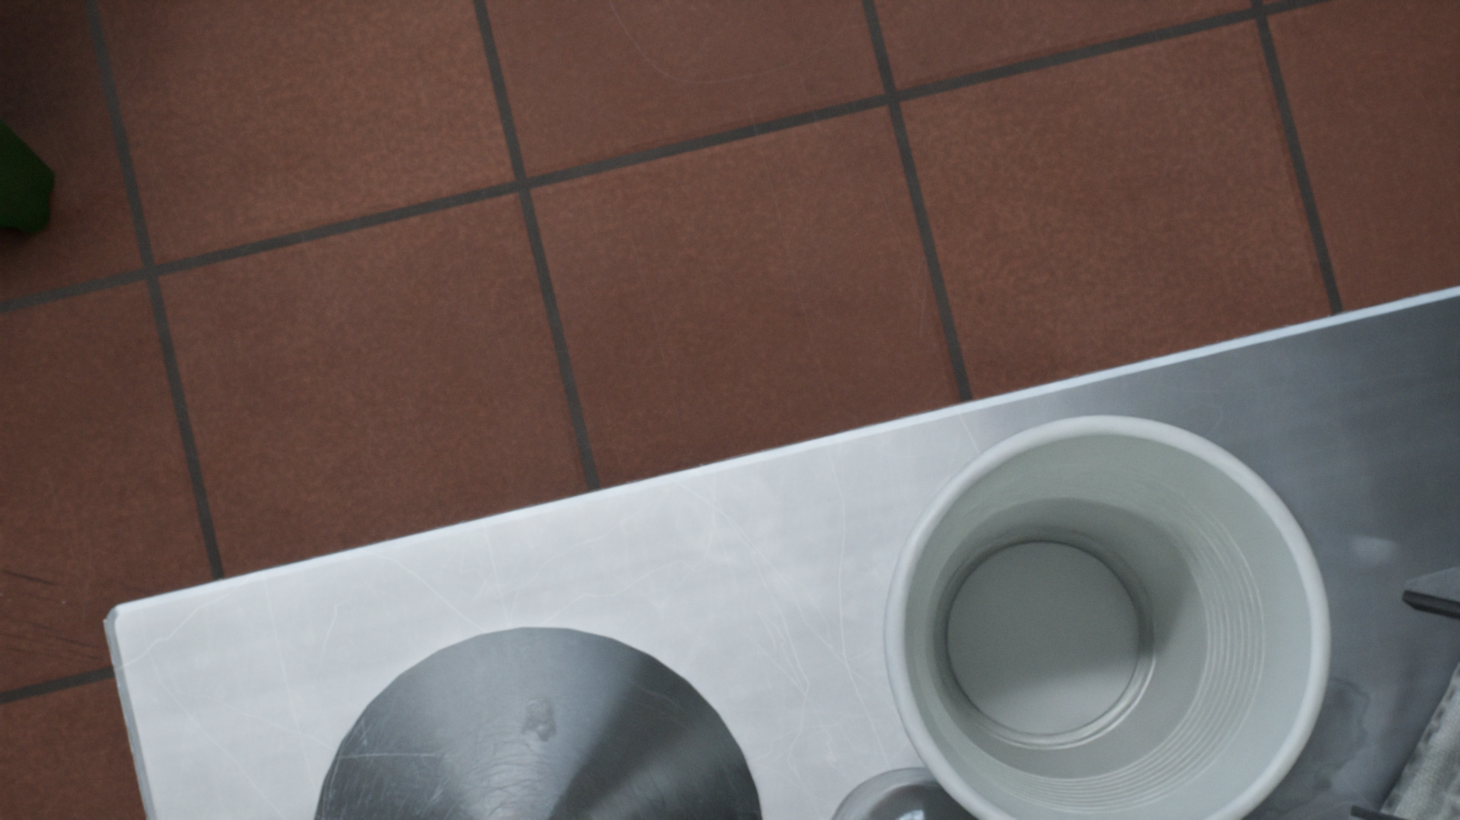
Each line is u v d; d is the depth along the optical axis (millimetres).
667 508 609
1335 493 610
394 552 608
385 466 1411
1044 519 595
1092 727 605
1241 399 611
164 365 1415
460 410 1414
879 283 1420
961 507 514
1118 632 605
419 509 1409
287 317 1418
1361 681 606
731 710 605
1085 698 604
